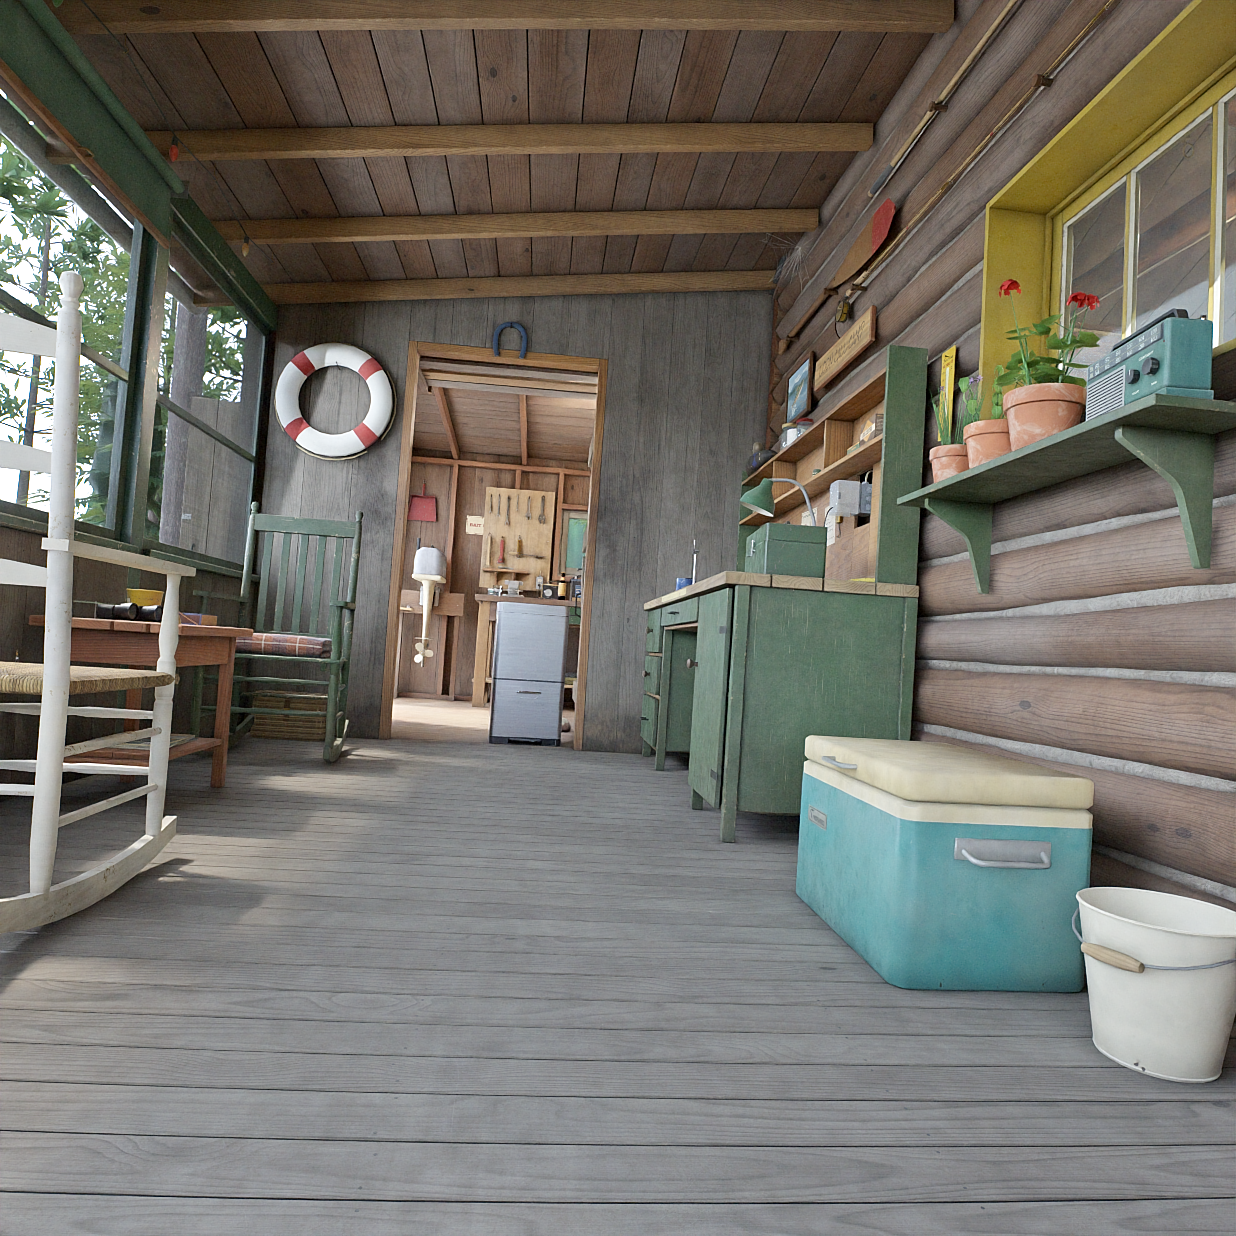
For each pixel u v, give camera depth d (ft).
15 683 4.537
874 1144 3.023
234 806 7.966
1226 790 4.571
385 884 5.815
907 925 4.525
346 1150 2.777
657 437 14.384
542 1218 2.510
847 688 8.042
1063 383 5.459
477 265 13.509
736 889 6.284
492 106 9.519
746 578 7.935
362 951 4.554
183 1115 2.903
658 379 14.413
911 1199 2.713
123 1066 3.193
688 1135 3.005
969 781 4.572
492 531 24.013
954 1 8.293
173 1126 2.834
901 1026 4.043
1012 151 7.045
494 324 14.174
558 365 14.386
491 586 23.969
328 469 13.855
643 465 14.349
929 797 4.548
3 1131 2.724
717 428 14.487
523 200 11.613
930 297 8.631
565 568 24.452
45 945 4.302
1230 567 4.545
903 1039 3.901
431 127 9.775
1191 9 4.957
